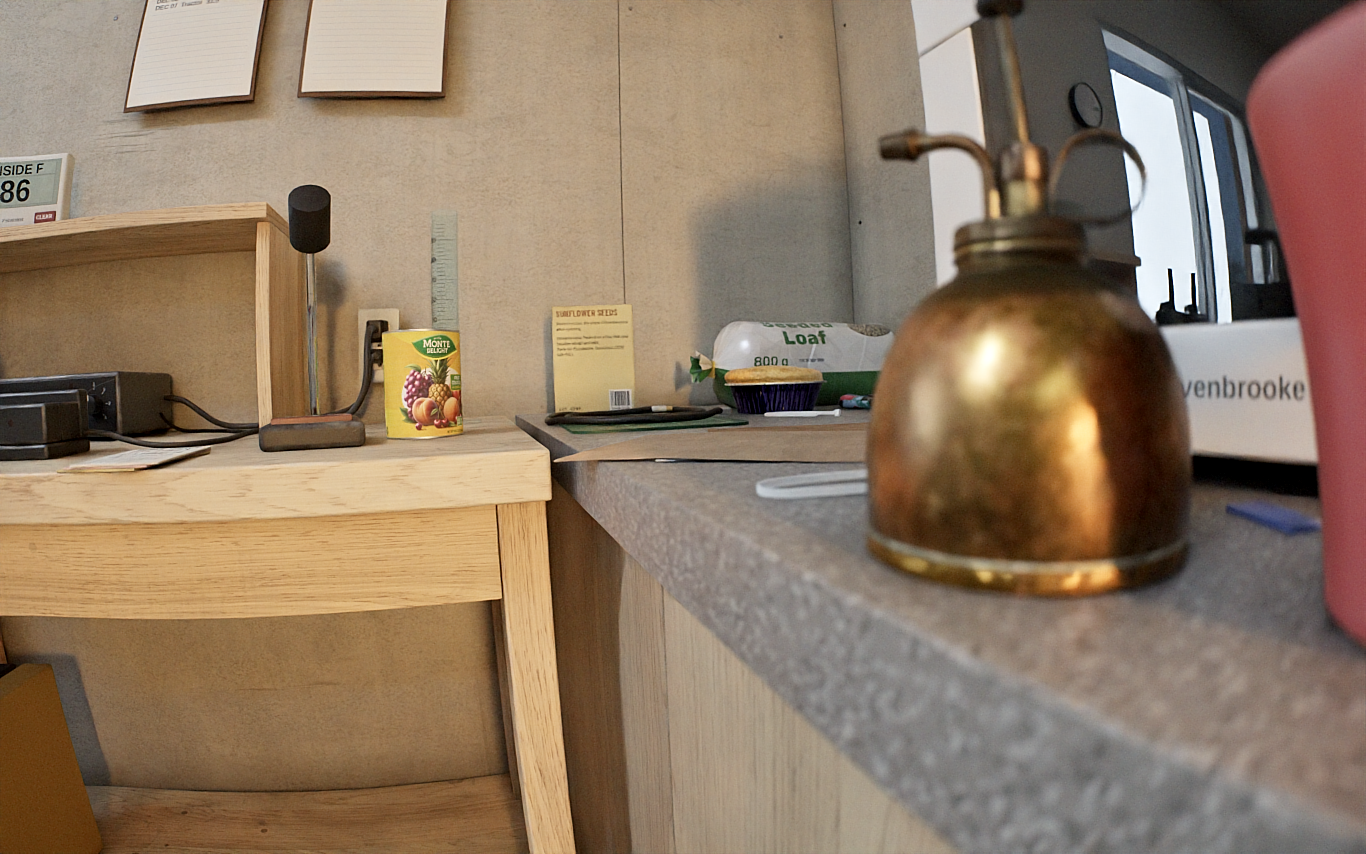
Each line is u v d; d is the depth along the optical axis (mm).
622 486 332
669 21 1075
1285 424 167
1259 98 80
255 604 433
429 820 846
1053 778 82
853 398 821
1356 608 71
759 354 893
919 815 112
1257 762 54
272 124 863
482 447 494
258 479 401
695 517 229
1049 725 84
